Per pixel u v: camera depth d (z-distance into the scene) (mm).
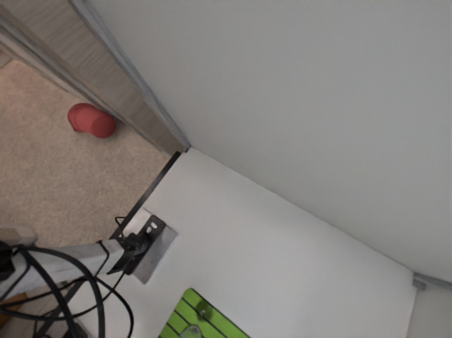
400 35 93
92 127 1442
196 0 140
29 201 1495
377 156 177
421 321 403
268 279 483
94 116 1443
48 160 1634
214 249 524
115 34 257
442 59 92
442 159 141
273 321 448
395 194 215
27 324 1158
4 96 2032
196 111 339
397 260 454
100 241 368
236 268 500
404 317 427
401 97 118
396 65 105
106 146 1628
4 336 1146
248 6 122
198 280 498
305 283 471
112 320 483
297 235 516
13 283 220
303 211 539
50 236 1363
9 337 1141
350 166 217
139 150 1576
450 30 82
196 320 462
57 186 1522
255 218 545
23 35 537
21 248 222
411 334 407
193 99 301
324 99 154
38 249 220
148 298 494
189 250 530
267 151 316
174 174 627
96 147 1635
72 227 1373
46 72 1495
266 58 150
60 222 1398
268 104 202
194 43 183
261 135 276
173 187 610
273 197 563
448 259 287
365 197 263
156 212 583
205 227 550
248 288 480
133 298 498
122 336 468
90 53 573
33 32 450
